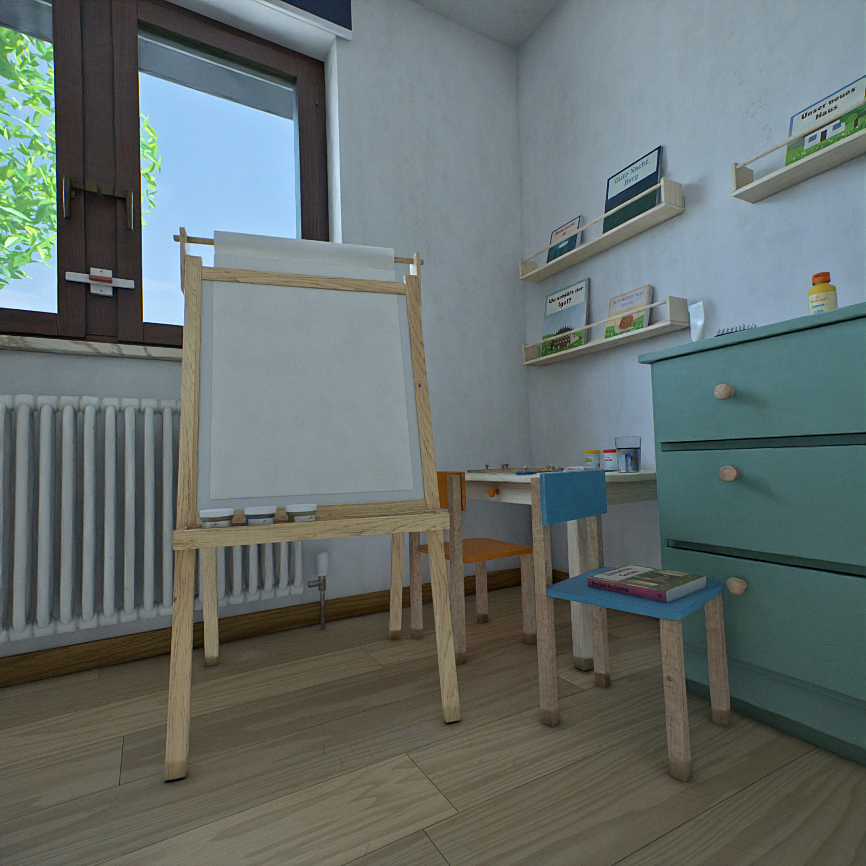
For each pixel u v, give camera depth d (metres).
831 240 1.293
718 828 0.766
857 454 0.888
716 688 1.050
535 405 2.254
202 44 1.823
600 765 0.919
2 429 1.289
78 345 1.438
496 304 2.236
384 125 2.014
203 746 1.023
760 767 0.908
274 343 1.195
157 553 1.544
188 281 1.172
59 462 1.442
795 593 0.971
